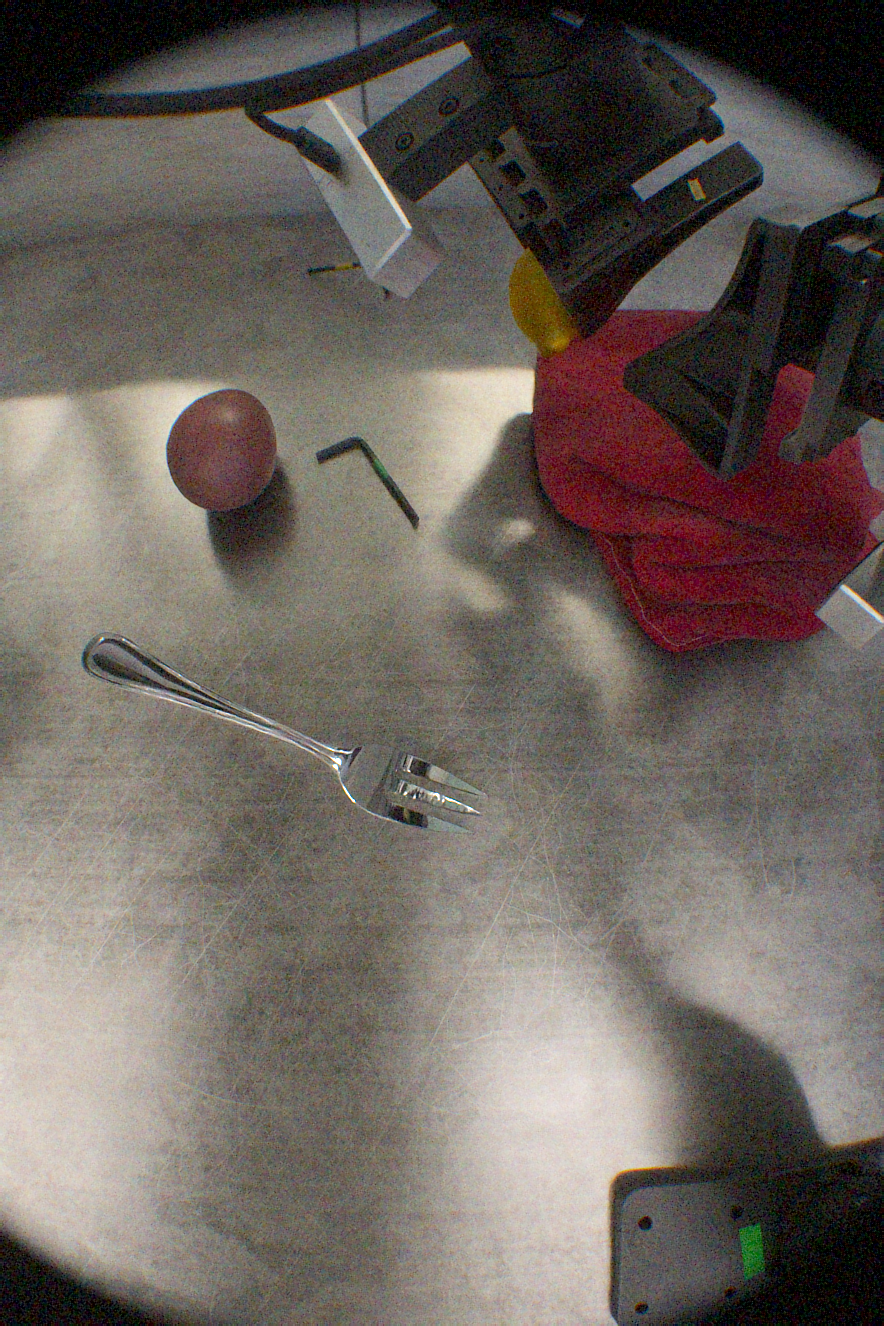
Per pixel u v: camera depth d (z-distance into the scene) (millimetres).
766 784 290
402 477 359
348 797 287
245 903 274
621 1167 232
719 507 294
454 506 351
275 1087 246
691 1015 254
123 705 310
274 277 432
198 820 288
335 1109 243
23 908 274
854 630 242
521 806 289
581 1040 252
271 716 307
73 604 333
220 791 293
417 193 221
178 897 276
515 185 244
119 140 398
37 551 346
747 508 290
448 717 305
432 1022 256
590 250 243
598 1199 228
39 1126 238
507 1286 216
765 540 295
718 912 269
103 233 472
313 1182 232
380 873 279
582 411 359
